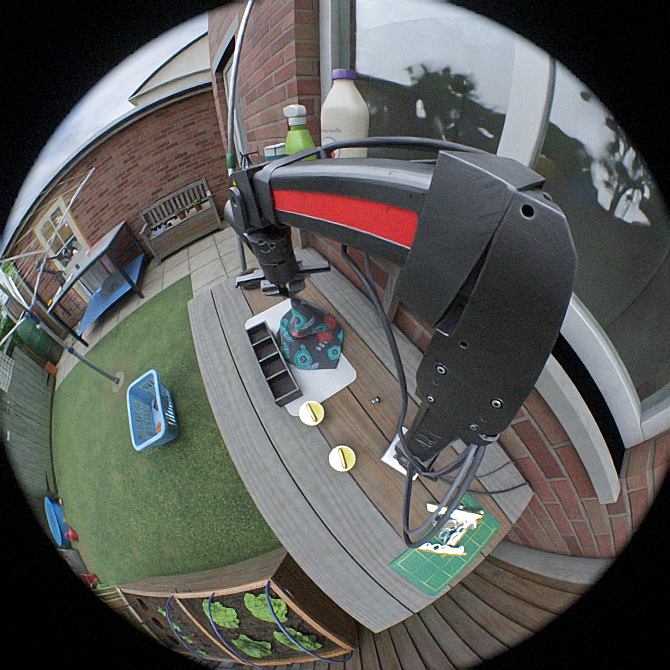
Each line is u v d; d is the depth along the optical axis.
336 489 0.355
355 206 0.085
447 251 0.052
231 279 0.694
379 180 0.066
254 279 0.330
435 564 0.237
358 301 0.623
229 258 2.171
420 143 0.083
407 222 0.072
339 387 0.474
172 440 1.079
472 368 0.070
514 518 0.262
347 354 0.526
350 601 0.196
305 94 0.316
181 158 1.632
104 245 1.167
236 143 1.131
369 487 0.356
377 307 0.167
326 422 0.434
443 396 0.096
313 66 0.232
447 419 0.106
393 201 0.069
